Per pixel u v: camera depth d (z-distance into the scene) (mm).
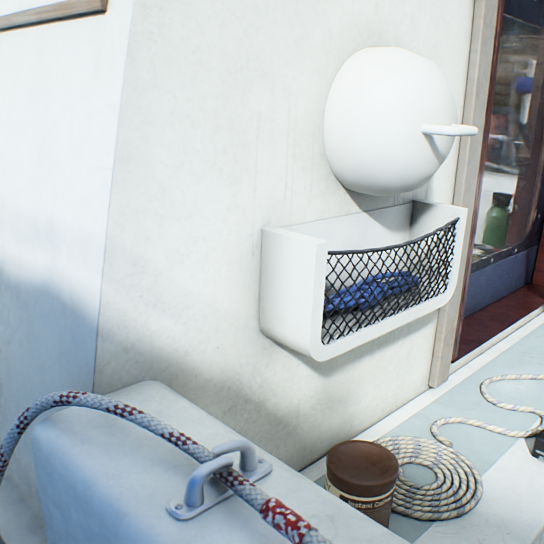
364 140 565
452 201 842
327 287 664
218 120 489
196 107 469
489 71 792
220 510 351
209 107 479
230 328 567
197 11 445
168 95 447
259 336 602
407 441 783
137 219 457
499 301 1256
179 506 345
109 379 477
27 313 560
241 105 503
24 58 548
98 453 399
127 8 410
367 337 618
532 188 1250
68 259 489
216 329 554
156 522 338
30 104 539
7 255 592
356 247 685
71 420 437
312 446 736
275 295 565
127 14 411
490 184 1080
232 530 335
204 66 464
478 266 1131
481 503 674
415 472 729
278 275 556
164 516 343
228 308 558
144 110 436
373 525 348
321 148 596
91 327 463
